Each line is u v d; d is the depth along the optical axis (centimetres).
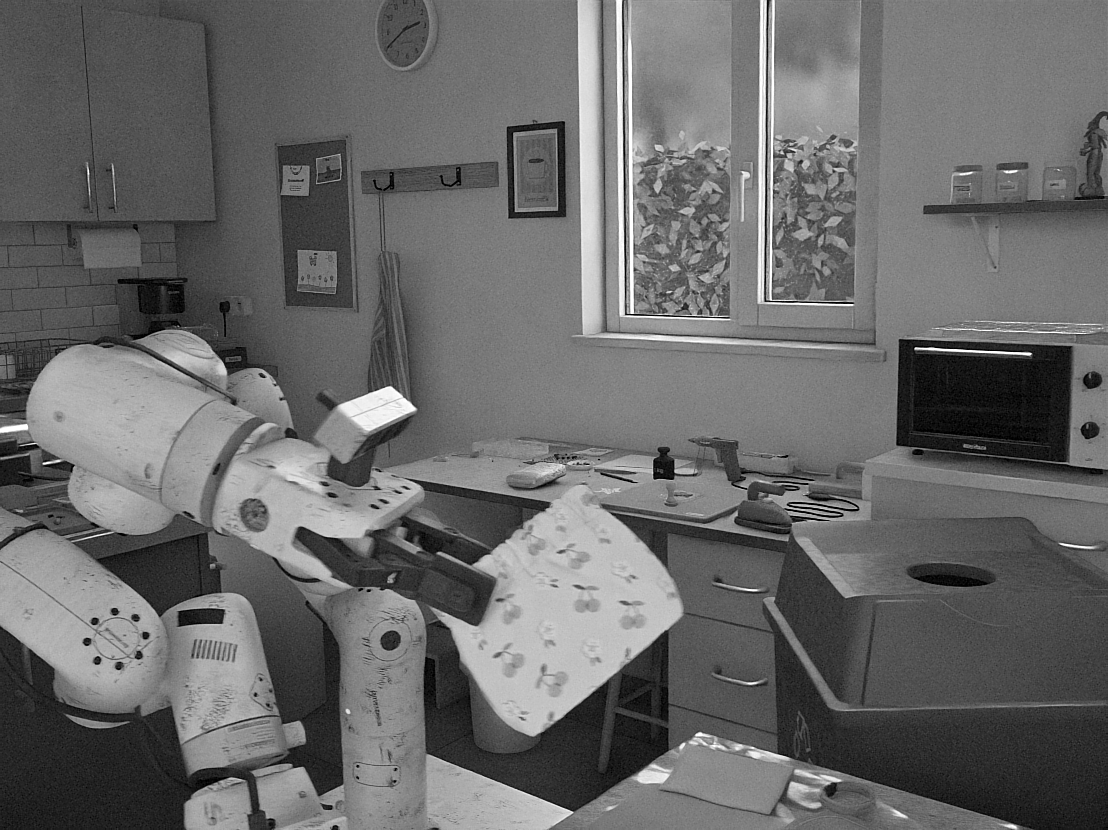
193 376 75.1
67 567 80.5
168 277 440.5
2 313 408.9
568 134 331.1
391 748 127.7
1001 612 163.8
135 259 420.7
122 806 195.3
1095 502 211.8
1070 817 167.3
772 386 300.3
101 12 393.3
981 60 256.7
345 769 130.4
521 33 337.0
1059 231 251.2
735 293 316.6
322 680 341.8
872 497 239.3
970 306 265.4
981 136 258.9
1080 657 163.2
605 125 336.4
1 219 372.7
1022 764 165.7
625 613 69.1
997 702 162.9
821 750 177.0
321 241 403.4
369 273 391.4
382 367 382.2
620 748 310.2
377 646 124.8
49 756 184.3
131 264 419.6
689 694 253.3
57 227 421.9
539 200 339.3
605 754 294.9
